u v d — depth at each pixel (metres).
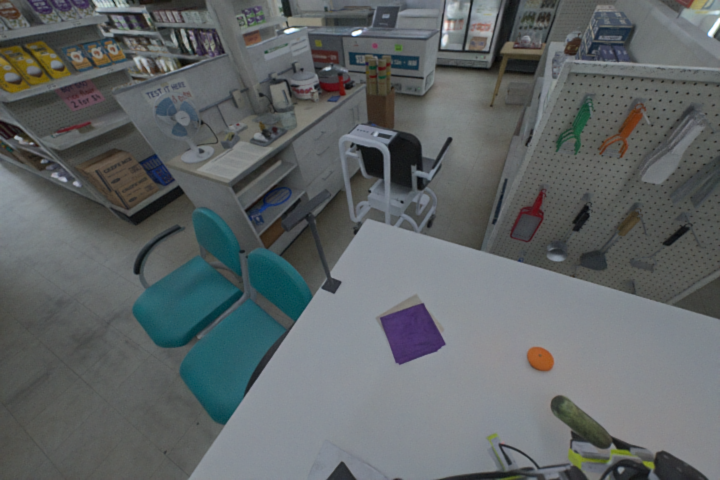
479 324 0.890
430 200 2.721
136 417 1.536
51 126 2.181
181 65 4.427
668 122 0.846
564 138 1.004
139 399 1.600
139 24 3.792
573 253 1.330
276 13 4.993
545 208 1.232
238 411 0.754
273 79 2.068
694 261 1.101
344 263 1.097
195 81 1.760
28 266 2.391
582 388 0.748
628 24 1.569
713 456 0.638
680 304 1.825
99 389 1.650
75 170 2.384
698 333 0.833
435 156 3.292
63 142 2.060
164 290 1.535
